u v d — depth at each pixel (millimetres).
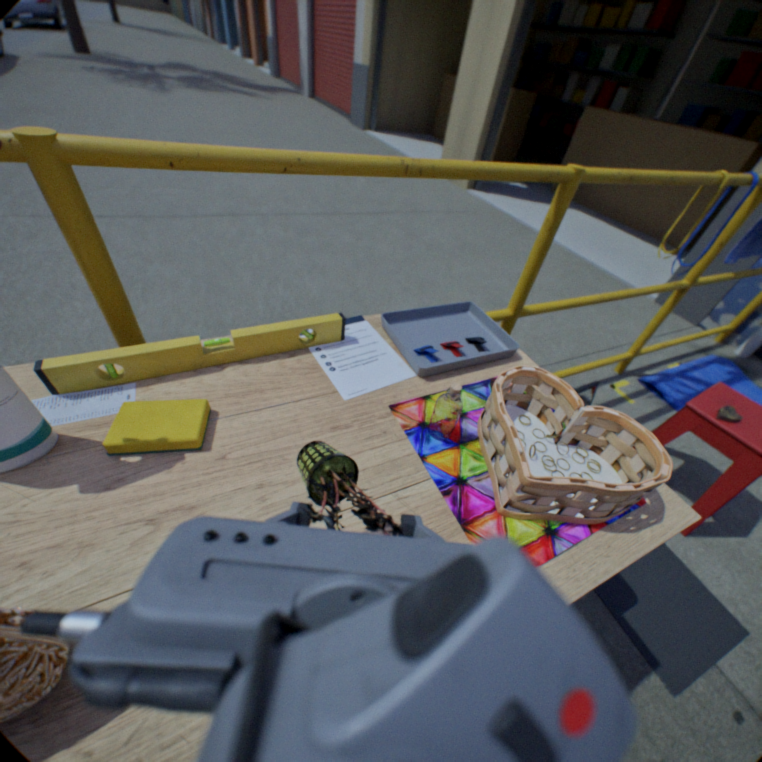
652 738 883
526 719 87
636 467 508
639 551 462
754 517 1414
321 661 96
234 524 199
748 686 992
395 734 80
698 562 1239
